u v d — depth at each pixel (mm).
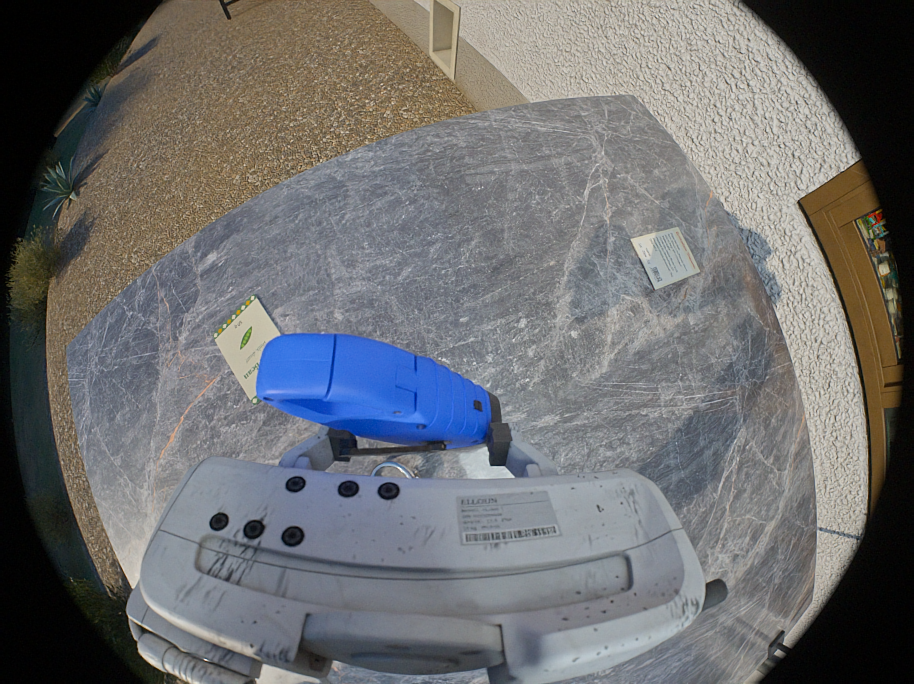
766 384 371
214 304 347
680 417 354
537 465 128
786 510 335
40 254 939
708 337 376
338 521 90
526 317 364
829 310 360
